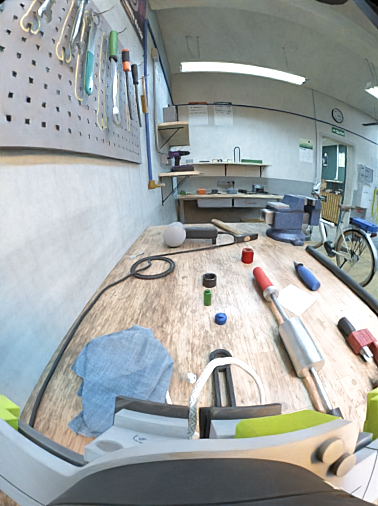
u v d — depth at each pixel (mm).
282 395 165
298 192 2718
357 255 1454
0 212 148
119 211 567
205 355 240
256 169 2608
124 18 272
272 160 2522
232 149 2492
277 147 2419
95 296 380
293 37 754
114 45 241
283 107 2091
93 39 171
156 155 1160
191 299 364
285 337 226
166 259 528
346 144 2254
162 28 876
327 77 1293
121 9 216
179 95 2121
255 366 213
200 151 2528
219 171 2656
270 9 367
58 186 266
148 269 491
